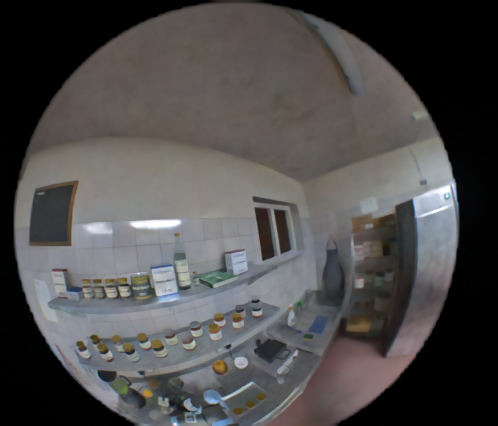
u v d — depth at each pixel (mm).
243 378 455
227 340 535
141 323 475
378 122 398
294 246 1838
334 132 781
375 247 958
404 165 525
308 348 617
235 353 754
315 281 1900
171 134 748
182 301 460
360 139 752
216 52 205
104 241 460
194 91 442
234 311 861
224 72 344
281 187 1620
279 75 355
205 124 739
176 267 569
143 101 377
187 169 863
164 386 277
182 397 221
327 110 551
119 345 261
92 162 408
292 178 1902
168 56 157
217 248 904
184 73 300
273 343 687
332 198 1697
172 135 762
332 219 1723
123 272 502
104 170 478
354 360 456
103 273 418
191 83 380
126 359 219
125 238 549
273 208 1688
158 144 735
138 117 473
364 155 1019
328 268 1722
